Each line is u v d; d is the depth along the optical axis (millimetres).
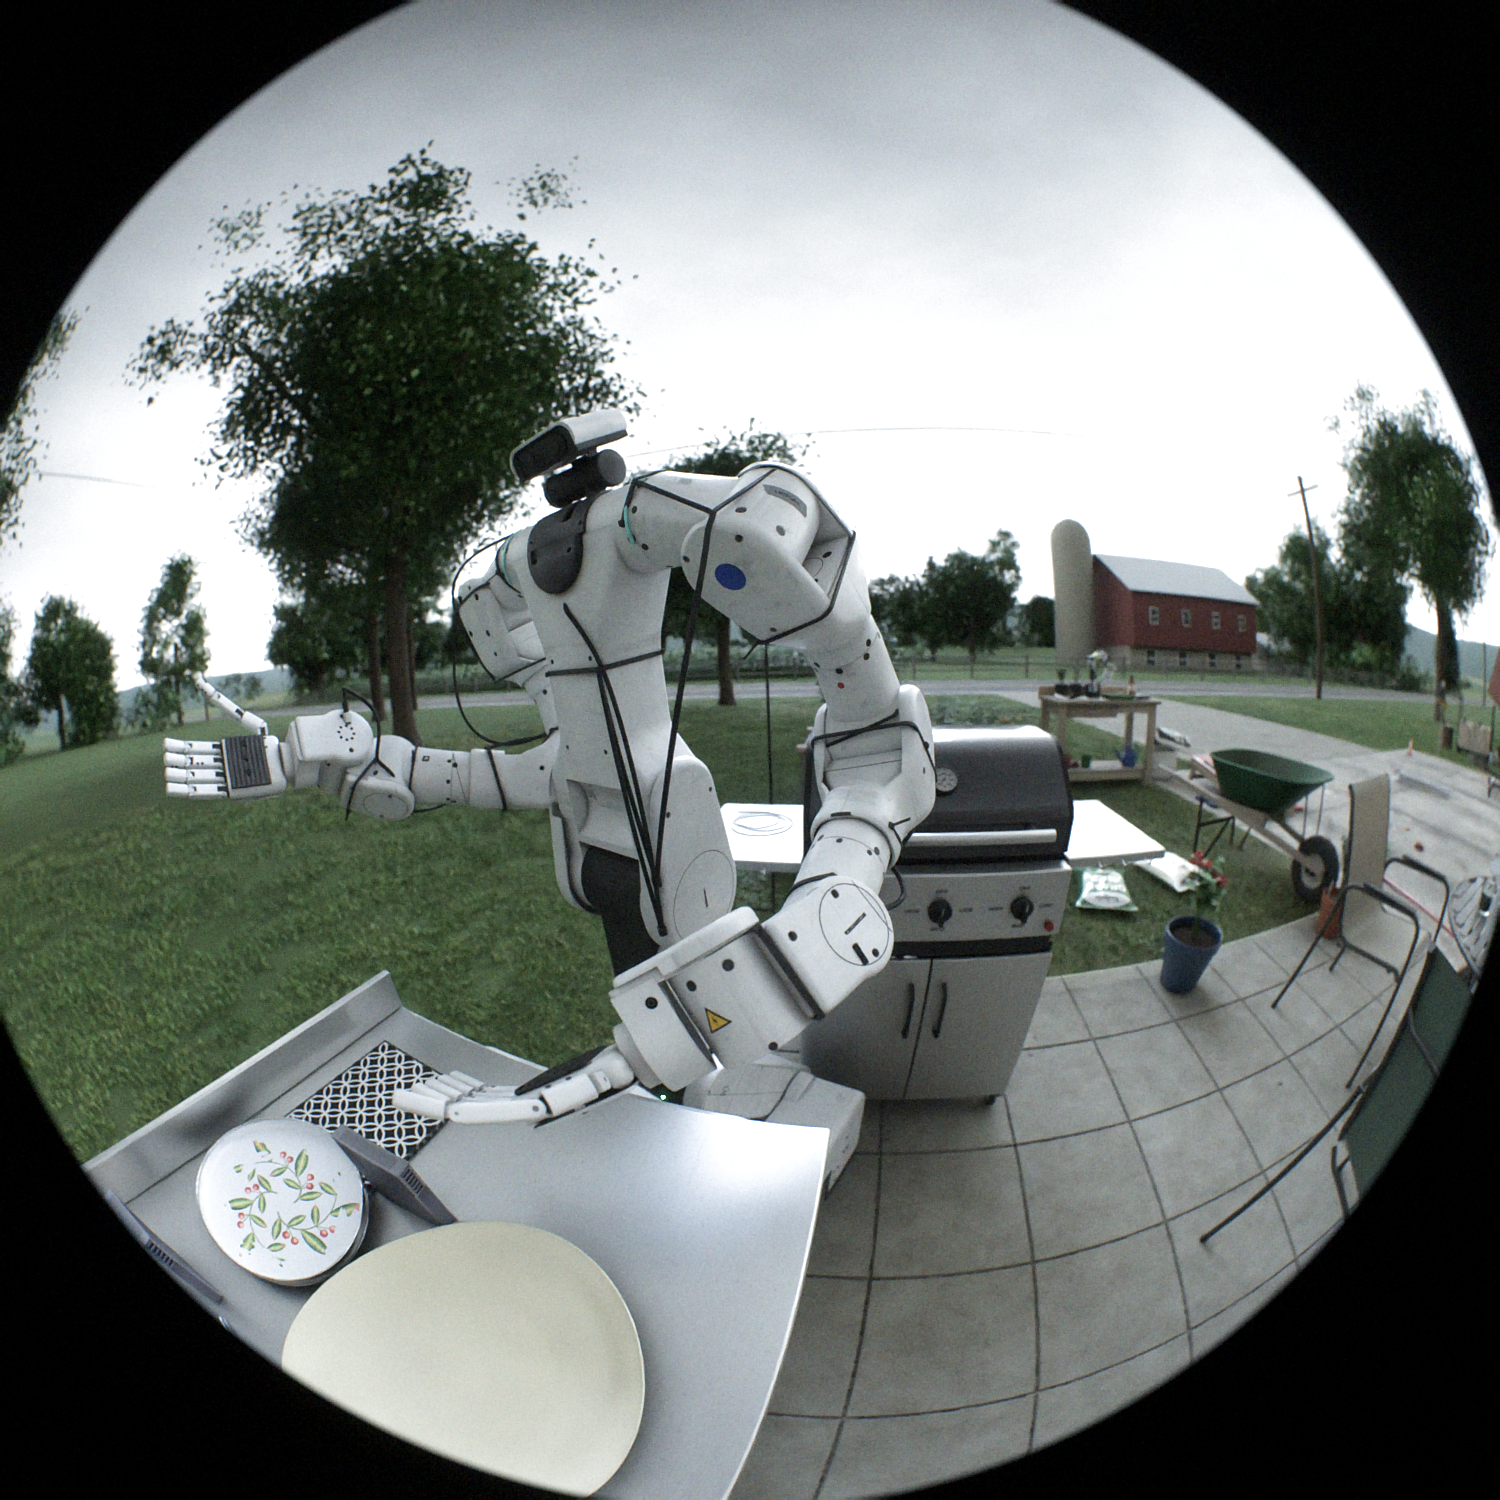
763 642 475
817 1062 1092
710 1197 275
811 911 316
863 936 320
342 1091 307
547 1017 1571
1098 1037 1155
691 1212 259
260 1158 161
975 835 896
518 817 4114
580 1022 1563
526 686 698
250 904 1954
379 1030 429
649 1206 263
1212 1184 358
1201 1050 857
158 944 1155
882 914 342
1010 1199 673
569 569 492
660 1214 255
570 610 520
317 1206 149
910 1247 616
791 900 386
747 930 307
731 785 5012
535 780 630
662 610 567
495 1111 182
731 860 639
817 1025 1074
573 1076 242
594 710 538
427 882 2707
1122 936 1684
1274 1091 481
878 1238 665
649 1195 275
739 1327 143
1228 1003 984
